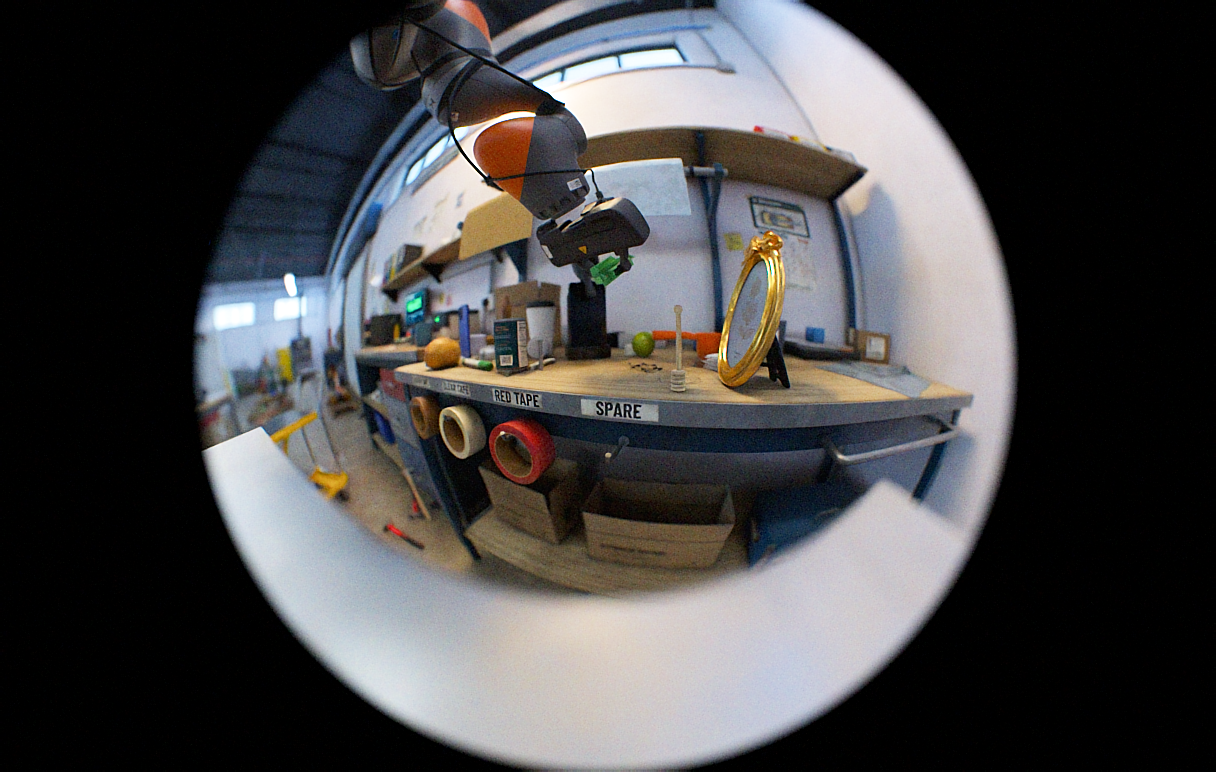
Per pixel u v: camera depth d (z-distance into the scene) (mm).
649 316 967
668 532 534
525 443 337
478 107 147
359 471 995
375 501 801
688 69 517
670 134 500
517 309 810
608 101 766
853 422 197
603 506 779
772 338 235
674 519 718
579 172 272
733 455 939
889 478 303
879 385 223
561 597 592
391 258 1290
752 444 285
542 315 676
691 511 695
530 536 732
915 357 261
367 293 2062
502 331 439
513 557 607
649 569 578
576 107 829
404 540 639
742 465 930
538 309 669
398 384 789
